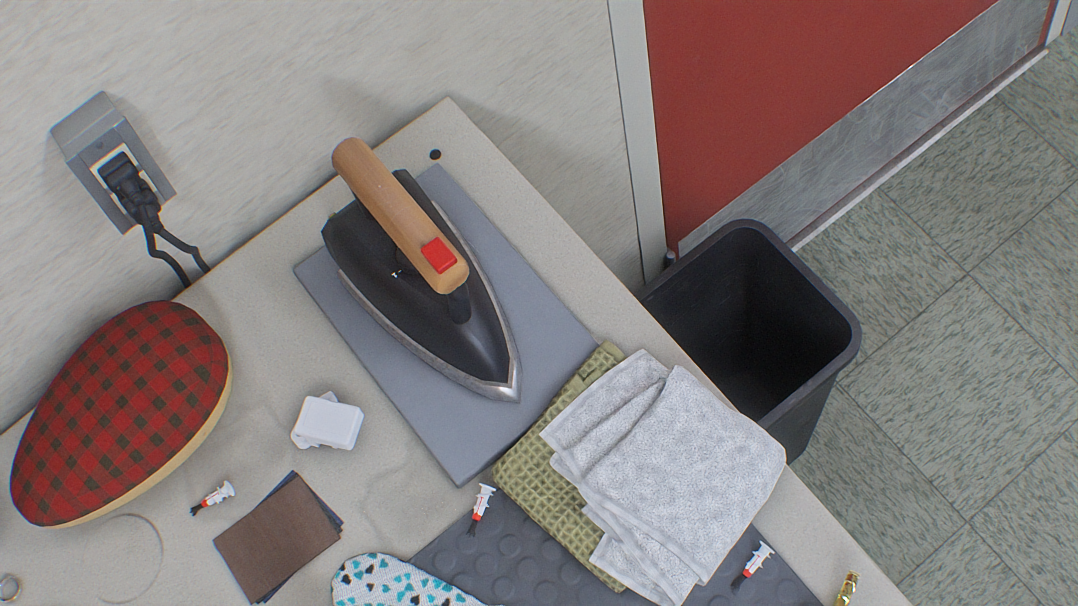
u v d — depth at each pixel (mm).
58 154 967
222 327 1144
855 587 979
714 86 1596
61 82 917
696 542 987
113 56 935
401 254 1046
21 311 1063
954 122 2209
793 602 996
